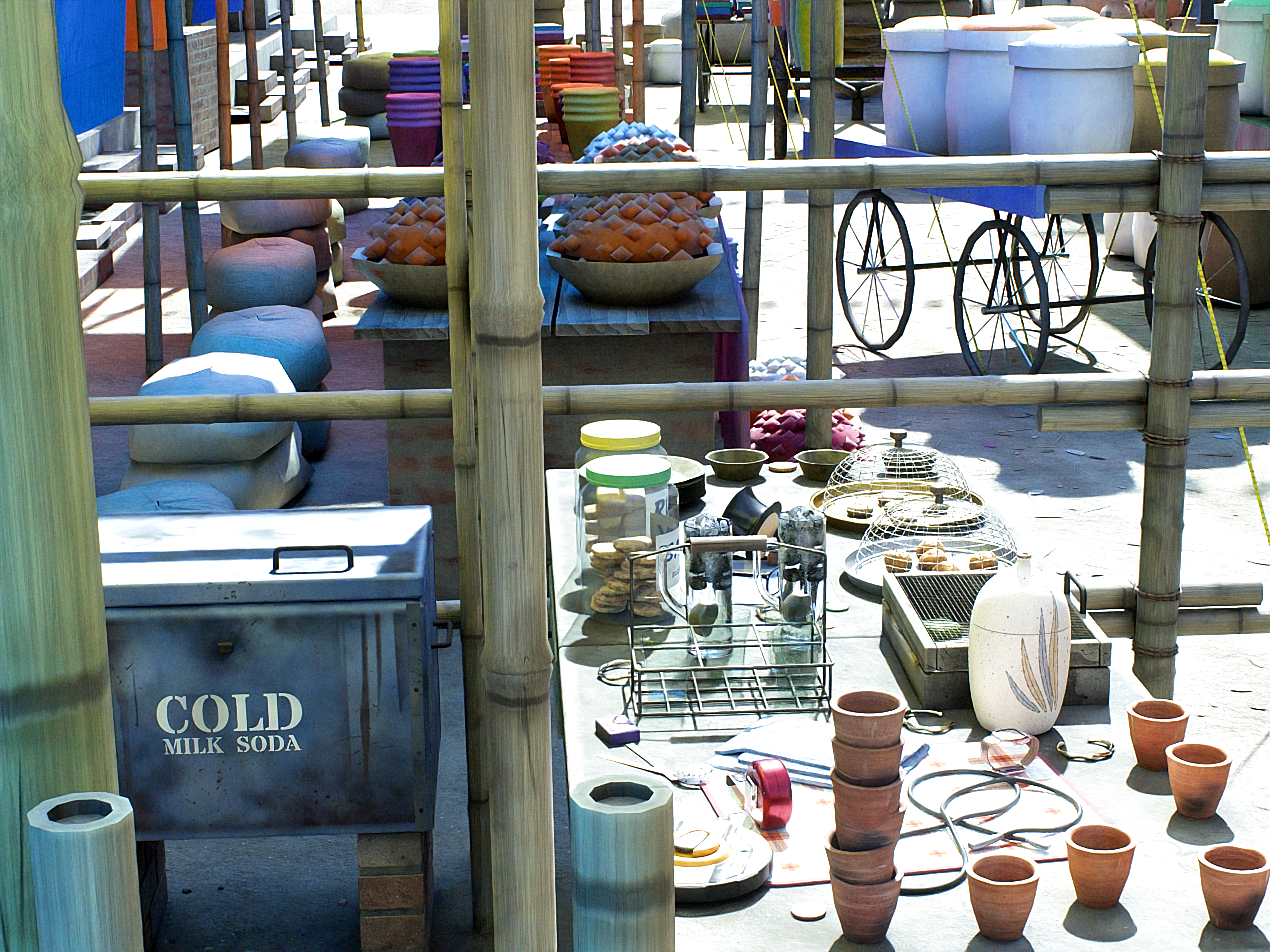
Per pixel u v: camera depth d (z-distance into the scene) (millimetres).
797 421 6767
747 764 2411
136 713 3583
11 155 546
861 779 1966
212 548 3716
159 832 3637
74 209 567
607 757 2464
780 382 4134
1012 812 2295
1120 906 2085
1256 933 2027
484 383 1781
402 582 3553
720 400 4113
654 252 5607
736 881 2098
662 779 2402
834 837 2026
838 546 3263
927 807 2296
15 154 546
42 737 583
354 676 3588
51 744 585
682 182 4008
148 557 3670
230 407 4065
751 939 2029
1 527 566
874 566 3152
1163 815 2291
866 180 4024
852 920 2005
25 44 548
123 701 3577
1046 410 4163
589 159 7647
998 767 2405
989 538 3294
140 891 3825
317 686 3589
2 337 556
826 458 3698
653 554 2618
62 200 560
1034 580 2474
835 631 2883
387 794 3642
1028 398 4146
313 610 3557
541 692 1848
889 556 3087
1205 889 2034
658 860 548
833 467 3612
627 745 2495
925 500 3093
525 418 1783
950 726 2535
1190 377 4091
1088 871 2063
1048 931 2037
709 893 2090
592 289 5688
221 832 3643
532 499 1803
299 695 3591
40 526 571
